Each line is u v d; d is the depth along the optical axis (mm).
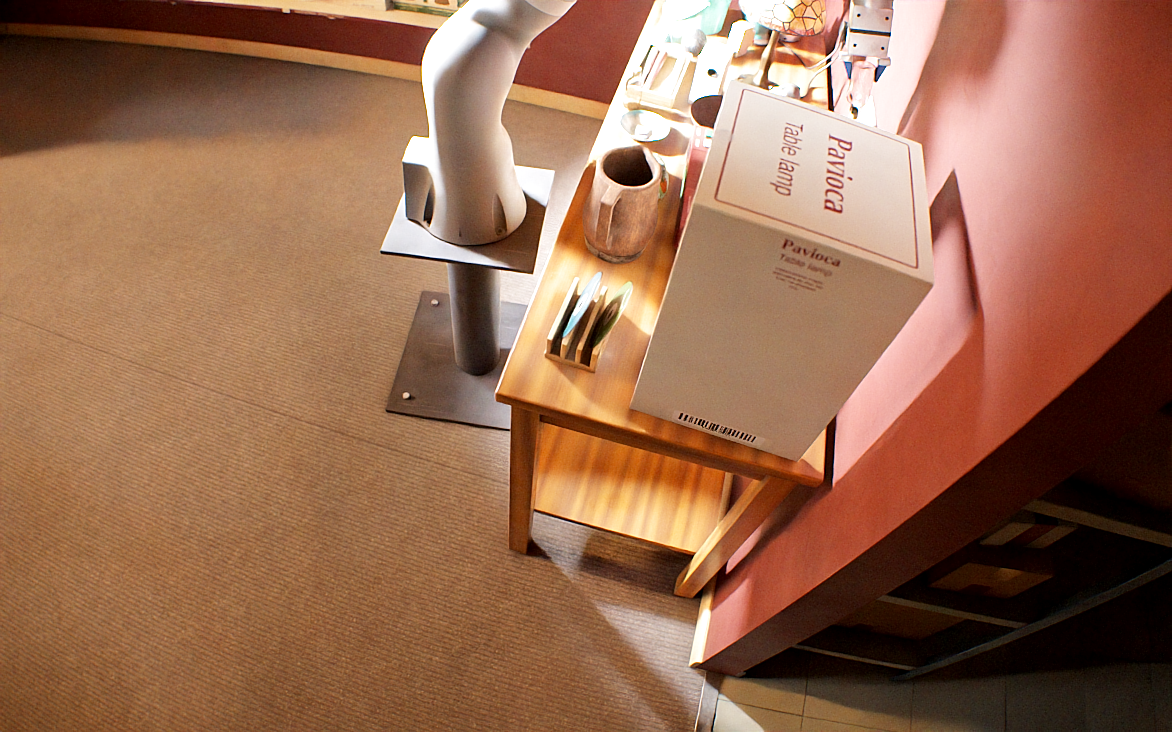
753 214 669
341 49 2661
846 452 959
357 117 2532
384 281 2068
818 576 924
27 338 1794
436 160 1268
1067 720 1471
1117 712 1483
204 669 1365
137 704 1289
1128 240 421
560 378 1025
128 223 2107
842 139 773
